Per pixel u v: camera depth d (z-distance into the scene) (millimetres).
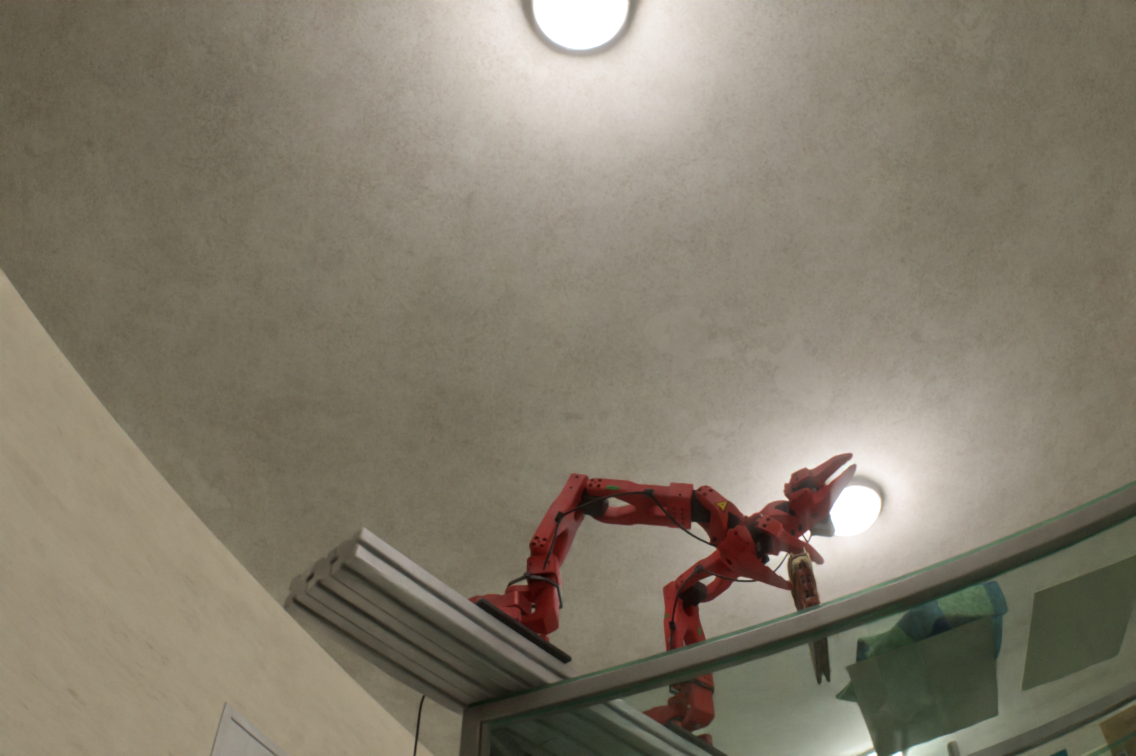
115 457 2759
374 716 3687
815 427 2862
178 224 2405
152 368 2697
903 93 2205
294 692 3224
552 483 2987
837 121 2258
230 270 2498
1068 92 2174
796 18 2096
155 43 2089
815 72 2179
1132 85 2140
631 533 3131
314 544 3159
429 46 2137
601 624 3427
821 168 2338
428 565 3221
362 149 2295
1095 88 2159
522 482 2983
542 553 978
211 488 3000
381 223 2424
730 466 2954
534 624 916
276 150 2288
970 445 2923
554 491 3008
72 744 2077
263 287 2534
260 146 2279
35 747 1931
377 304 2575
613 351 2681
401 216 2413
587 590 3307
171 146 2265
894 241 2466
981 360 2713
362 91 2201
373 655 847
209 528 3117
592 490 1050
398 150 2300
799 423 2851
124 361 2679
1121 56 2090
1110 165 2298
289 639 3336
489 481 2980
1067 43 2088
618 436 2872
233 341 2642
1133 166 2294
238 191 2354
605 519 1073
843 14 2085
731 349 2681
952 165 2323
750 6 2081
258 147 2280
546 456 2918
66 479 2493
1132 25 2027
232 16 2064
